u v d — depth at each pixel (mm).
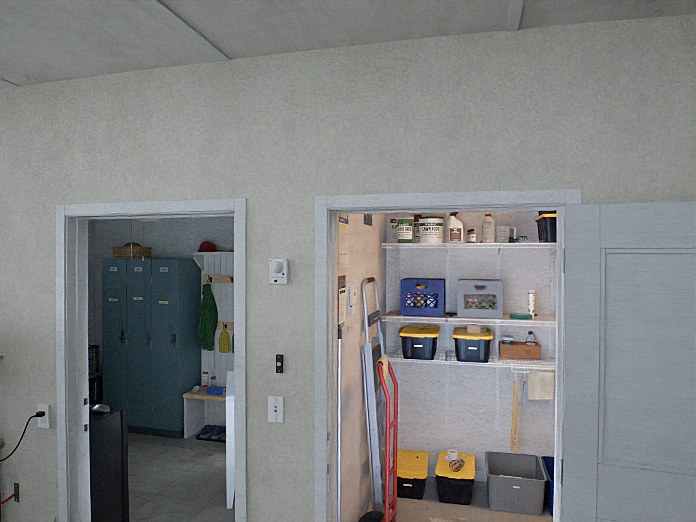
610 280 1739
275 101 2145
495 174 1911
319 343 2080
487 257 4026
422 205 1972
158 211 2281
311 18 1818
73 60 2192
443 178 1961
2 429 2538
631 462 1704
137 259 5047
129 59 2192
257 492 2163
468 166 1937
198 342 5219
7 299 2528
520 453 3954
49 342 2456
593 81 1820
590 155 1823
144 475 4117
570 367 1780
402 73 2004
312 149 2101
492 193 1903
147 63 2241
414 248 4178
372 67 2036
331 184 2080
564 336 1846
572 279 1779
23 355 2500
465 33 1935
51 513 2456
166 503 3649
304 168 2110
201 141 2237
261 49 2097
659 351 1678
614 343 1733
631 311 1713
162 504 3633
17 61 2190
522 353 3757
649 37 1770
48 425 2435
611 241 1730
